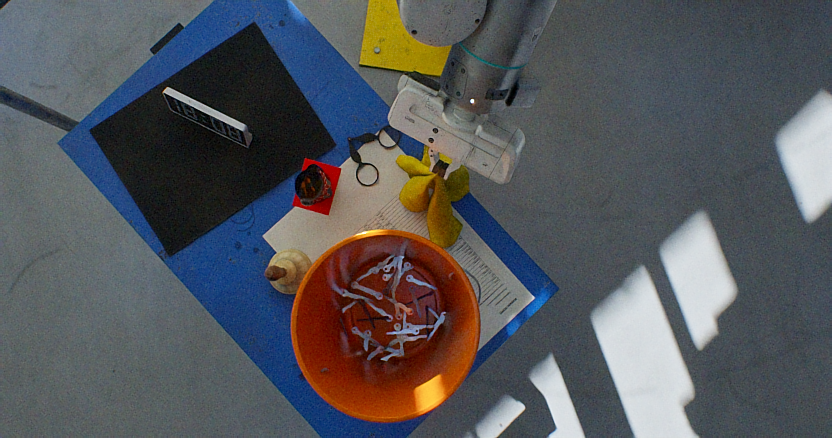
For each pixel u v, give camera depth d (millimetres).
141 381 1837
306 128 1120
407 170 1075
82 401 1832
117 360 1841
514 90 807
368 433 1086
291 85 1125
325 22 1914
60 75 1898
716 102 1903
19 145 1883
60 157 1881
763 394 1843
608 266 1867
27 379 1836
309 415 1088
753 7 1924
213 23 1135
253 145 1117
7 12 1911
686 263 1869
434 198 971
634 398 1841
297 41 1134
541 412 1837
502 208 1878
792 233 1877
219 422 1830
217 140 1117
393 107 863
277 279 971
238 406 1833
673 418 1837
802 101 1904
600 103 1901
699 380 1845
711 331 1855
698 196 1883
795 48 1916
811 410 1841
